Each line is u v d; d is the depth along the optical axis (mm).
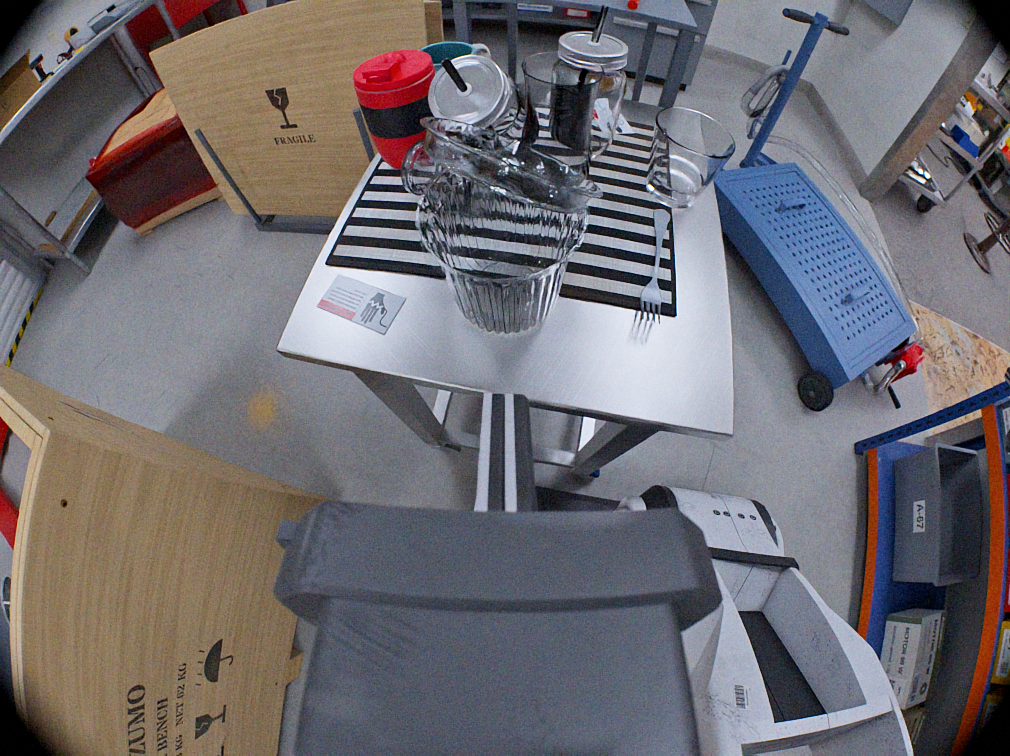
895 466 819
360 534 83
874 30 985
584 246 378
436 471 968
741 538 313
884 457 838
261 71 746
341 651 64
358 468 970
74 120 1175
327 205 1196
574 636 69
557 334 346
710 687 161
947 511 712
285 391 1051
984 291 1218
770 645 233
